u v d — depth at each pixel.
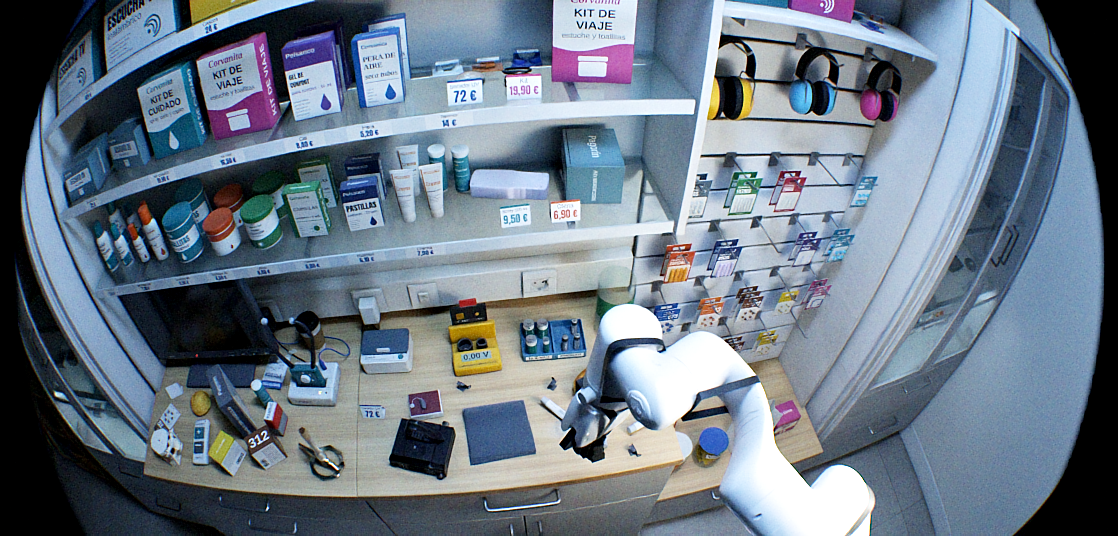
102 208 0.833
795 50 0.983
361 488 0.974
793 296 1.418
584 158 0.956
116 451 1.023
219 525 1.146
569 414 0.713
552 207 0.946
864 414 1.541
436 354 1.242
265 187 0.904
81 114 0.652
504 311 1.347
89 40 0.434
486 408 1.123
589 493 1.132
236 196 0.908
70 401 0.817
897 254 1.194
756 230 1.354
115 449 1.014
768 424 0.532
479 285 1.264
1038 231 1.060
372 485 0.982
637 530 1.458
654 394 0.542
